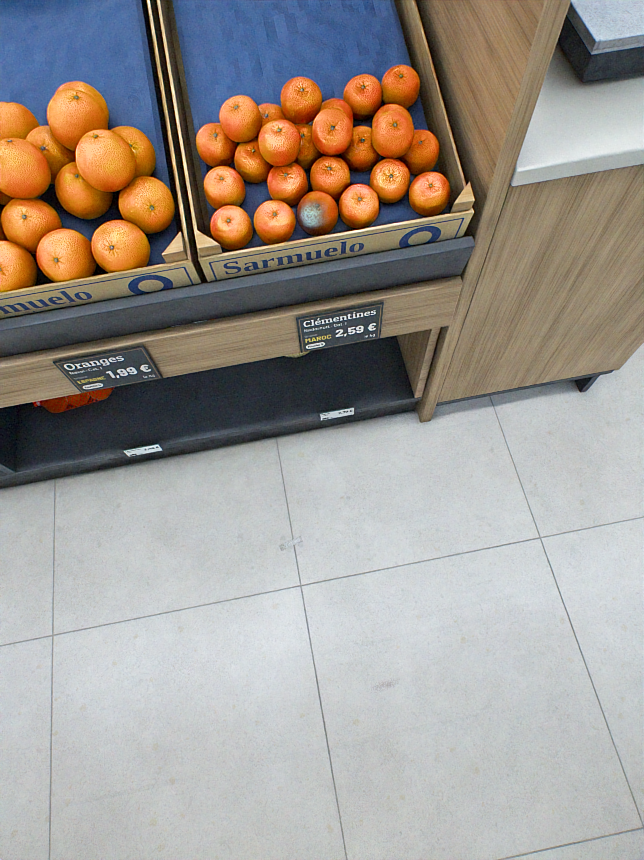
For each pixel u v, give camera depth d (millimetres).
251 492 1429
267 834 1127
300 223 797
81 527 1409
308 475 1442
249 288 837
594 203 837
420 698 1218
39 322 819
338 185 793
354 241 803
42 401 1428
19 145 728
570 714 1193
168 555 1371
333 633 1280
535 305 1065
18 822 1153
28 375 937
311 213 777
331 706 1218
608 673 1223
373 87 817
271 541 1375
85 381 974
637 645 1244
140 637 1294
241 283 832
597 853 1092
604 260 974
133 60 887
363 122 853
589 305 1103
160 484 1449
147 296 827
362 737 1191
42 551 1388
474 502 1394
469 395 1387
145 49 891
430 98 865
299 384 1418
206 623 1301
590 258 961
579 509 1376
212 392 1419
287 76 869
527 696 1211
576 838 1103
